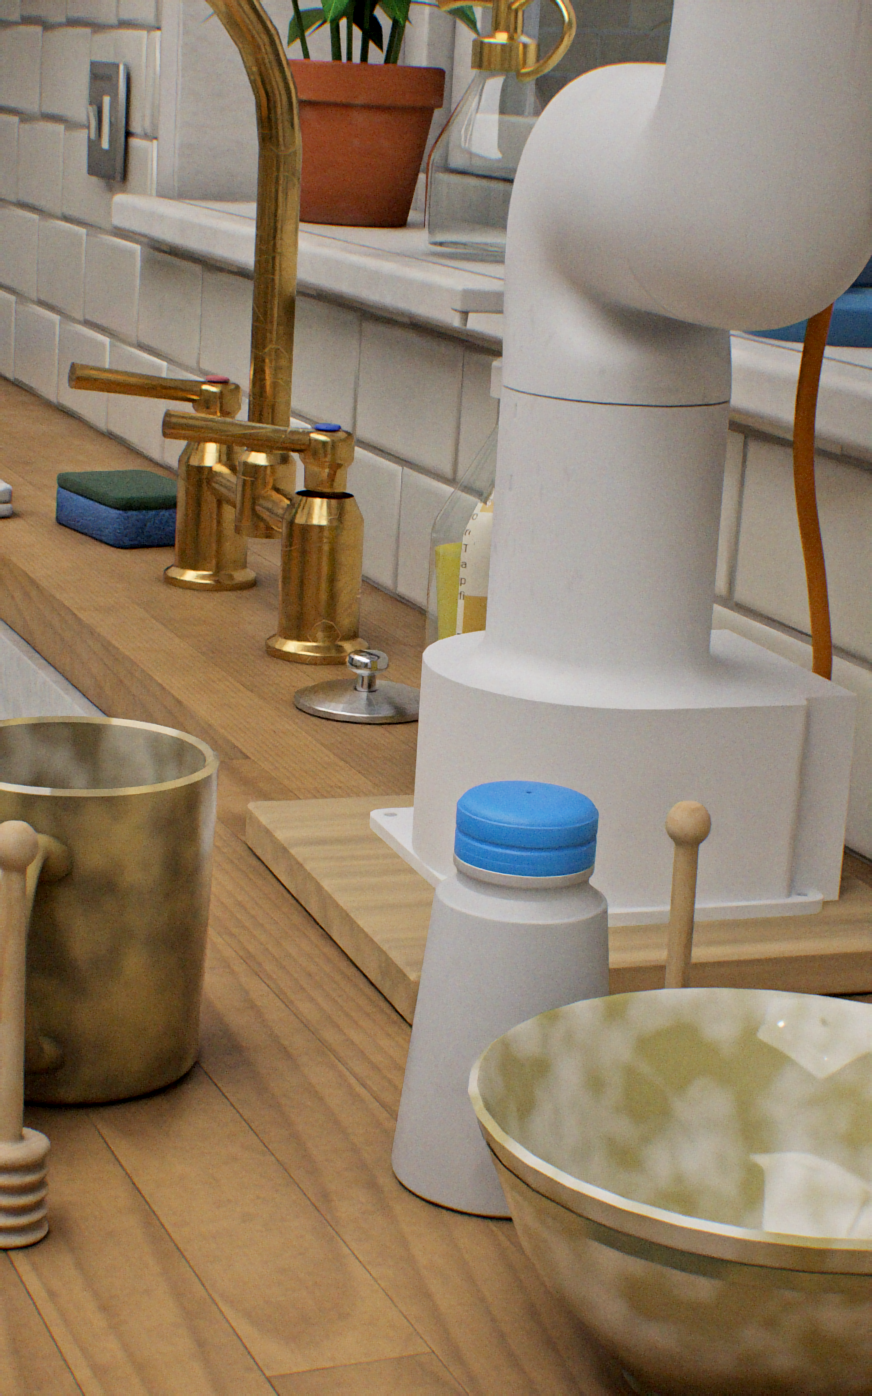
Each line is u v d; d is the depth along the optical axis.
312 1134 0.734
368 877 0.909
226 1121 0.739
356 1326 0.624
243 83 1.831
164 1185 0.695
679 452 0.865
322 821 0.972
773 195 0.752
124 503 1.557
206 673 1.267
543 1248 0.573
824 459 1.035
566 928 0.677
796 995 0.668
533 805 0.679
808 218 0.756
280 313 1.355
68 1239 0.661
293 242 1.350
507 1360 0.612
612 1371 0.610
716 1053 0.665
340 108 1.619
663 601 0.876
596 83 0.846
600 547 0.867
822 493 1.035
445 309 1.306
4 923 0.638
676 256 0.771
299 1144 0.726
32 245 2.197
